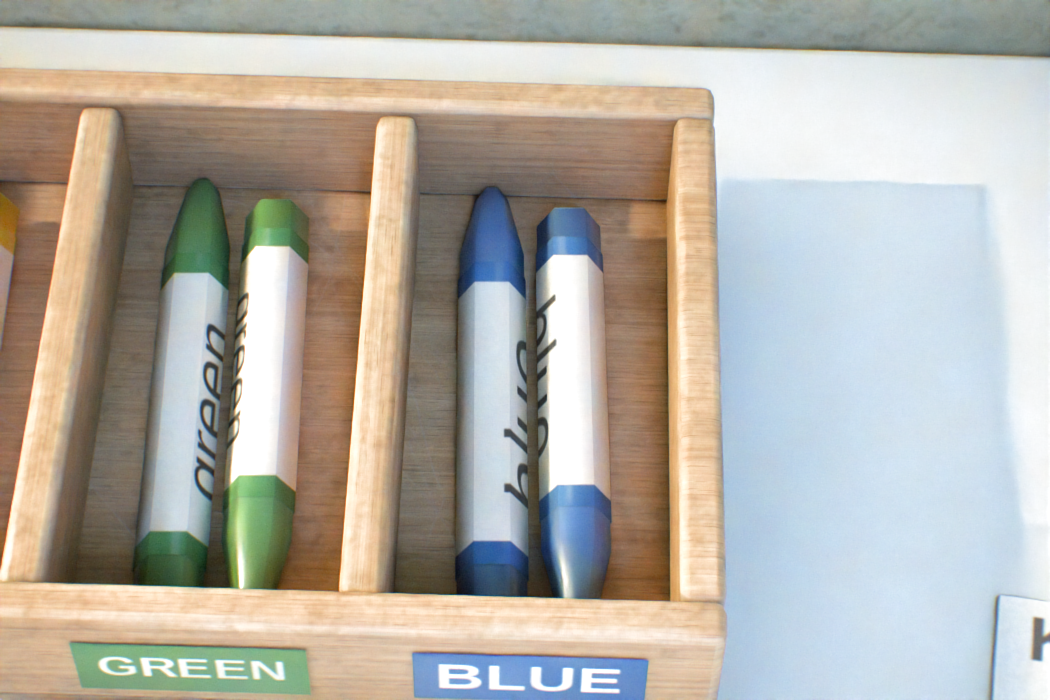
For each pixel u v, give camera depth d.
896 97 0.524
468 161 0.488
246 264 0.477
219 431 0.464
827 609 0.450
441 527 0.452
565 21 0.550
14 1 0.550
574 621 0.409
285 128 0.482
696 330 0.445
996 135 0.518
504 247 0.477
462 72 0.526
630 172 0.490
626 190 0.495
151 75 0.479
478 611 0.410
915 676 0.442
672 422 0.451
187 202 0.484
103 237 0.462
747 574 0.454
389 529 0.423
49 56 0.527
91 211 0.461
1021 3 0.542
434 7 0.548
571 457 0.448
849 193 0.508
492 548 0.436
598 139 0.482
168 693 0.428
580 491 0.444
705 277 0.452
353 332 0.478
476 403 0.455
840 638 0.446
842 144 0.516
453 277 0.486
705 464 0.428
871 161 0.513
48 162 0.492
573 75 0.526
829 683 0.441
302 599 0.411
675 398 0.444
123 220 0.484
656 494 0.457
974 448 0.471
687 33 0.552
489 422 0.452
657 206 0.497
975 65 0.529
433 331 0.478
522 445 0.454
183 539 0.437
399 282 0.453
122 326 0.478
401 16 0.550
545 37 0.555
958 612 0.450
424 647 0.412
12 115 0.481
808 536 0.459
